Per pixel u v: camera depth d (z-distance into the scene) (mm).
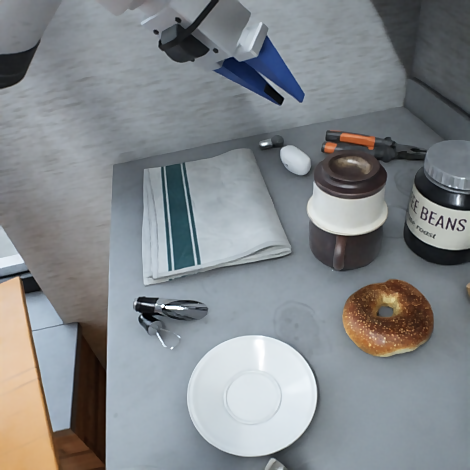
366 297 466
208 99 775
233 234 596
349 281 521
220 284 542
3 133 736
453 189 454
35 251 923
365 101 843
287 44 736
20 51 285
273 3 686
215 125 813
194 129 810
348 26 735
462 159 464
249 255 563
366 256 518
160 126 791
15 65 290
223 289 535
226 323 496
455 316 464
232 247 576
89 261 974
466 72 660
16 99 702
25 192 823
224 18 379
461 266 517
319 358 447
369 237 498
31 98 707
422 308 447
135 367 464
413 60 801
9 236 883
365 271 530
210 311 512
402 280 512
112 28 662
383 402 402
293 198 658
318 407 407
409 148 700
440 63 721
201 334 488
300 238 589
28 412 420
